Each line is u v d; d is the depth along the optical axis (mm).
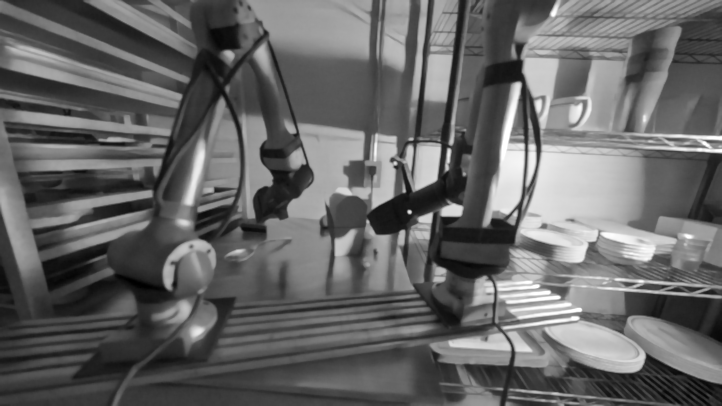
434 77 967
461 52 528
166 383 314
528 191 377
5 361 290
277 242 770
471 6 709
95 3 464
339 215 645
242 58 346
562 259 685
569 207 1052
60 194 695
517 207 395
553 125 658
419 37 939
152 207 681
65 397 323
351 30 946
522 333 909
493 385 1079
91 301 636
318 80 993
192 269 291
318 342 335
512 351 337
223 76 343
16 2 497
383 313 404
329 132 1036
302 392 305
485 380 1101
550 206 1055
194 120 320
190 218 320
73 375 263
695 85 926
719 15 735
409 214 565
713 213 981
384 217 597
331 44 961
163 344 275
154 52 724
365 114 1012
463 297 408
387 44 950
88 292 662
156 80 1027
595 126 976
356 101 1003
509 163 1025
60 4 494
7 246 362
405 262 1096
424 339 377
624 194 1028
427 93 980
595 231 874
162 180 283
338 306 422
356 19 937
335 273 592
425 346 378
